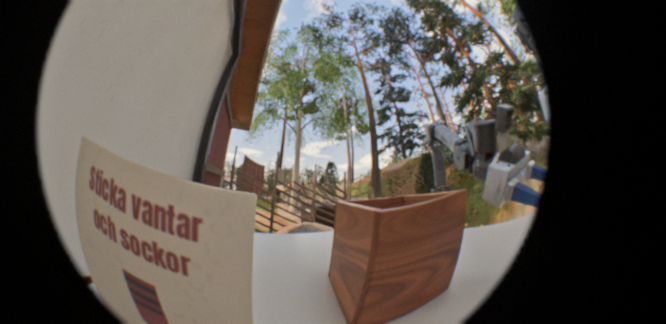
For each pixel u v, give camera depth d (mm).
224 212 70
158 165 274
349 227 196
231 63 758
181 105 368
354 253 152
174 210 58
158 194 57
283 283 201
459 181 1929
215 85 690
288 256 344
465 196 109
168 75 278
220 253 59
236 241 65
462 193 112
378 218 124
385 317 53
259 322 80
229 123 2199
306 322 86
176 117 350
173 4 171
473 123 136
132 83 142
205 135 585
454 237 87
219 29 485
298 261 313
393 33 5789
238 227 69
